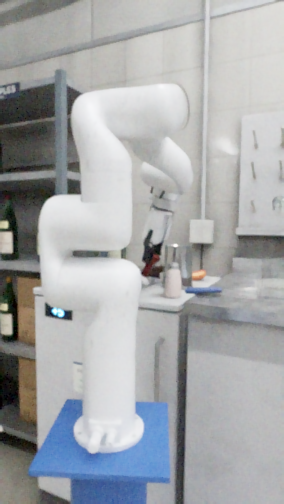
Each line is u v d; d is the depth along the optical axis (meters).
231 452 0.935
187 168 0.859
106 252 1.777
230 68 1.494
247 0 1.442
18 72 2.000
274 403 0.877
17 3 1.967
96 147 0.536
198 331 0.951
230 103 1.505
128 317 0.579
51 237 0.575
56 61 1.881
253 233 1.431
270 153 1.429
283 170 1.413
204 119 1.528
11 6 1.988
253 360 0.893
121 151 0.548
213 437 0.954
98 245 0.570
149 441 0.603
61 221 0.563
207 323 0.939
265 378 0.883
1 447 1.714
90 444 0.541
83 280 0.573
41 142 1.963
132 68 1.691
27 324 1.685
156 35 1.627
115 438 0.574
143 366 1.081
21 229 2.074
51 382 1.248
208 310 0.894
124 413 0.592
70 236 0.567
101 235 0.555
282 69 1.407
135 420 0.650
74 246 0.584
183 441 1.122
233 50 1.483
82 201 0.574
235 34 1.475
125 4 1.683
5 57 2.034
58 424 0.651
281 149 1.410
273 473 0.891
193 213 1.611
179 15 1.573
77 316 1.176
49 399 1.258
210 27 1.518
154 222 1.021
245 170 1.477
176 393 1.041
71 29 1.825
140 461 0.552
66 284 0.580
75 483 0.593
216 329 0.929
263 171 1.446
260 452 0.901
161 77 1.631
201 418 0.965
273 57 1.418
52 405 1.254
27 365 1.696
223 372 0.929
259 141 1.444
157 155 0.798
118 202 0.553
